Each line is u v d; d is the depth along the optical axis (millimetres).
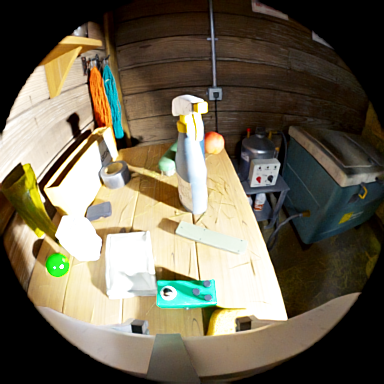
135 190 492
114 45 780
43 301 215
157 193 478
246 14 693
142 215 419
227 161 581
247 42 855
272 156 1034
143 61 918
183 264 318
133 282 272
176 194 471
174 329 218
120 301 254
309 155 925
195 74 1020
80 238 268
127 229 385
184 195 392
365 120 1191
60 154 476
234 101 1165
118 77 949
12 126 233
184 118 291
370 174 629
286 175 1257
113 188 497
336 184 703
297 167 1086
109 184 488
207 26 777
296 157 1082
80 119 597
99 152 511
